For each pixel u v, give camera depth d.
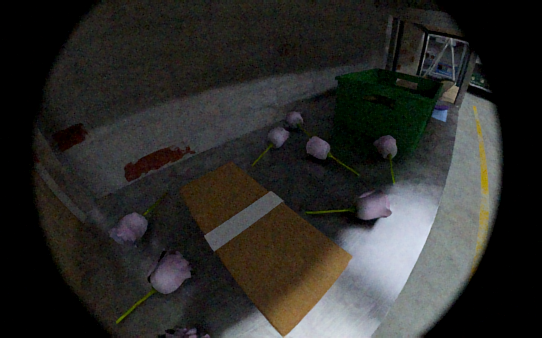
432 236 0.477
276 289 0.180
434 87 0.548
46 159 0.234
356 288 0.205
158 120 0.435
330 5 0.593
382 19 0.864
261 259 0.212
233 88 0.527
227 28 0.424
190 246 0.273
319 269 0.195
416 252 0.228
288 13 0.507
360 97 0.490
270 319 0.154
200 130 0.532
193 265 0.247
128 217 0.264
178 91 0.438
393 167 0.401
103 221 0.312
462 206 0.543
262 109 0.643
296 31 0.560
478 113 1.407
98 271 0.223
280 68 0.599
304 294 0.173
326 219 0.303
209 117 0.524
